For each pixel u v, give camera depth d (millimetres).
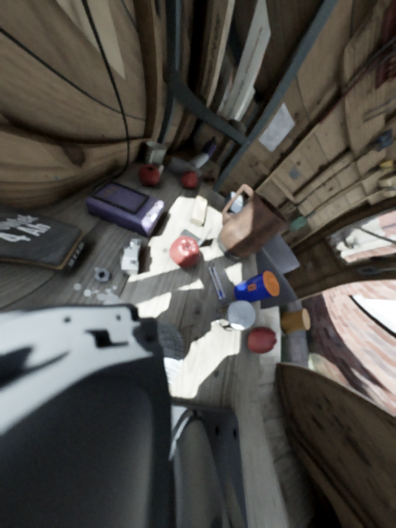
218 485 89
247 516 125
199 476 88
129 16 243
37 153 141
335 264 1149
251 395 179
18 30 155
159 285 219
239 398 167
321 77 630
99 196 185
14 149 131
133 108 281
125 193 229
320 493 803
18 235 101
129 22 237
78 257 163
